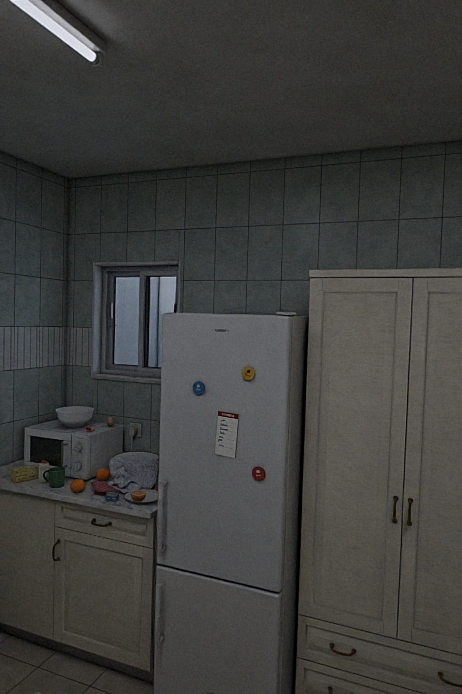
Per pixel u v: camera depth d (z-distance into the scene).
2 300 2.843
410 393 2.096
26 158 2.901
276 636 2.142
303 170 2.710
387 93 1.956
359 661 2.214
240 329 2.164
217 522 2.230
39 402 3.141
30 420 3.078
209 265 2.934
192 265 2.976
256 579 2.168
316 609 2.274
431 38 1.575
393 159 2.536
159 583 2.302
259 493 2.152
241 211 2.850
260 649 2.170
